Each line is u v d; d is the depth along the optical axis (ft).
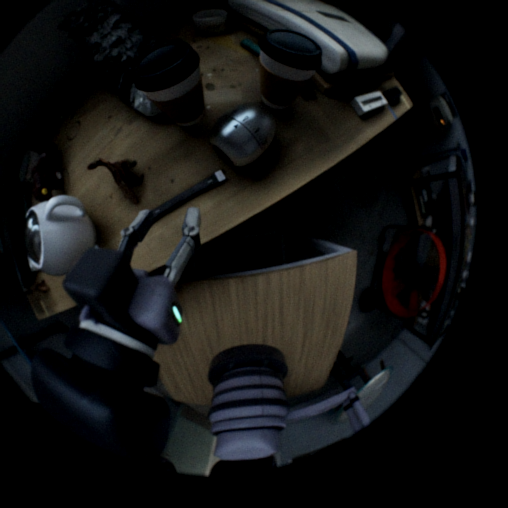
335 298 0.925
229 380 0.718
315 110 0.601
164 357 1.089
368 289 2.810
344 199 3.226
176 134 0.682
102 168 0.733
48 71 0.512
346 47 0.307
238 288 1.027
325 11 0.303
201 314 1.054
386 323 2.682
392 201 2.941
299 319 0.960
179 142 0.679
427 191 1.891
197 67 0.364
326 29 0.316
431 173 1.616
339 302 0.917
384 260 2.942
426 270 1.139
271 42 0.288
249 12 0.481
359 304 3.021
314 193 3.343
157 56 0.332
